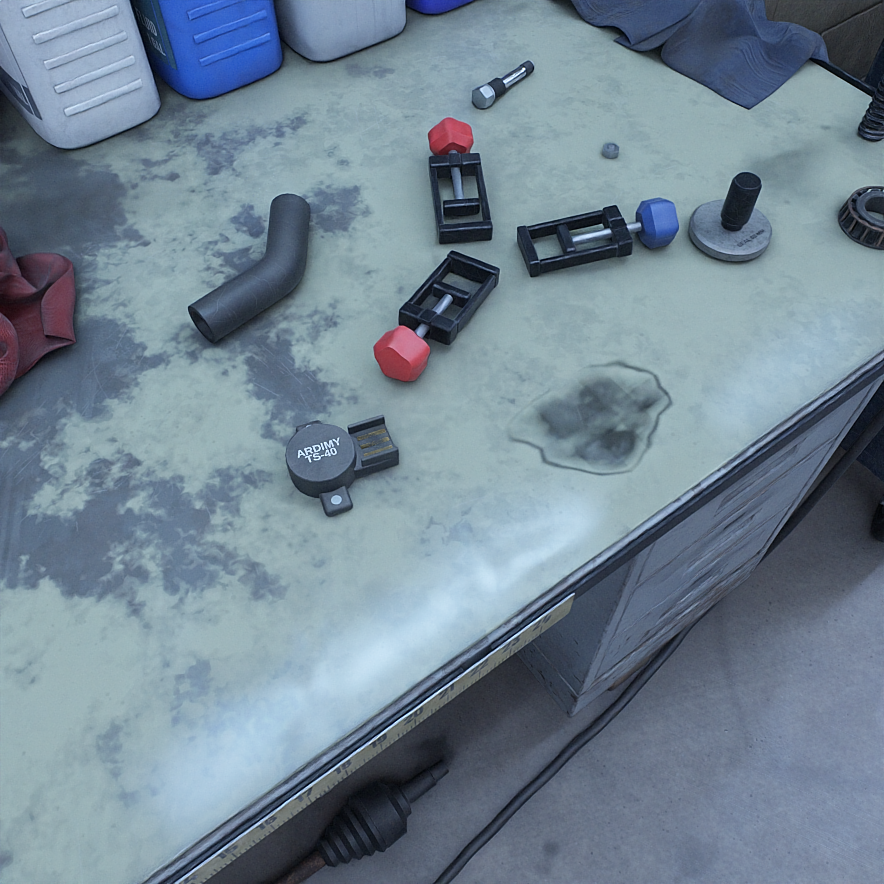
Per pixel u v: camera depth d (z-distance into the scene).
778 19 1.659
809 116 0.760
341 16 0.774
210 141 0.742
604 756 1.376
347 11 0.774
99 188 0.708
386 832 1.242
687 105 0.769
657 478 0.552
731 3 0.797
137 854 0.430
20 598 0.507
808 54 0.786
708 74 0.787
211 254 0.665
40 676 0.481
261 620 0.499
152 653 0.488
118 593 0.508
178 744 0.460
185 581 0.513
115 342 0.616
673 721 1.407
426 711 0.490
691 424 0.576
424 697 0.480
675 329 0.622
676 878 1.278
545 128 0.751
